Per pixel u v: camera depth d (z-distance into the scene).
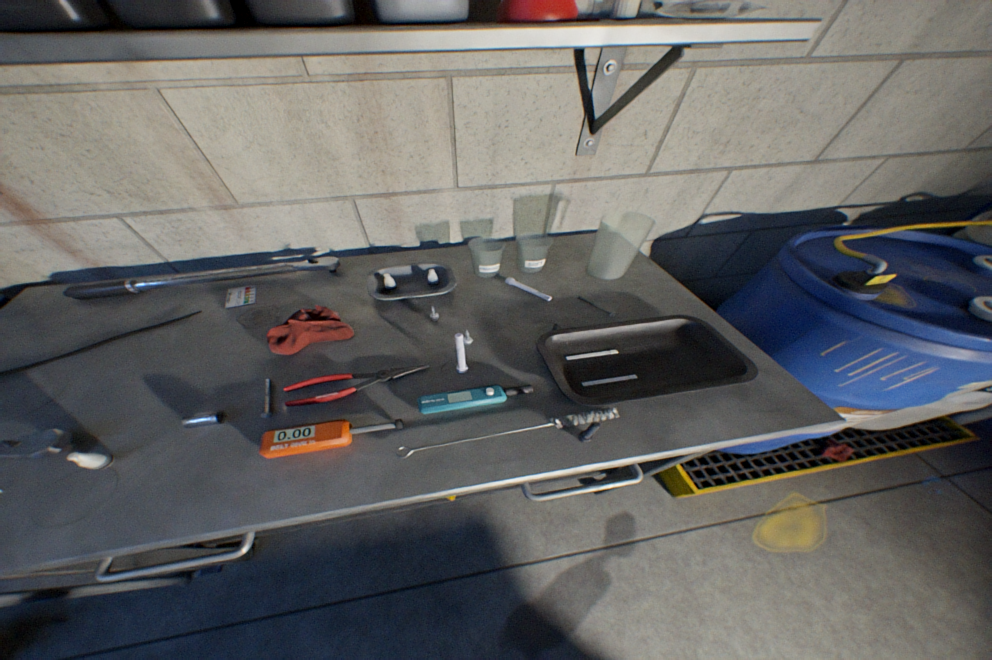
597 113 0.580
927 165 0.819
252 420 0.432
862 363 0.622
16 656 0.864
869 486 1.143
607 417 0.428
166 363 0.505
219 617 0.915
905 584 0.948
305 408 0.444
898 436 1.154
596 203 0.748
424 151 0.589
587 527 1.064
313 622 0.905
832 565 0.983
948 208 0.978
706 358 0.494
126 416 0.439
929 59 0.601
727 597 0.932
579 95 0.554
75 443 0.411
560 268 0.679
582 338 0.520
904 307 0.586
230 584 0.968
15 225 0.579
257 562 1.007
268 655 0.859
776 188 0.800
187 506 0.356
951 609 0.907
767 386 0.460
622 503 1.114
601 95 0.556
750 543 1.026
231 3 0.403
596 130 0.588
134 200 0.577
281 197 0.616
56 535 0.338
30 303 0.618
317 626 0.899
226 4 0.330
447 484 0.370
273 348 0.507
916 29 0.555
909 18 0.540
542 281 0.647
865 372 0.631
